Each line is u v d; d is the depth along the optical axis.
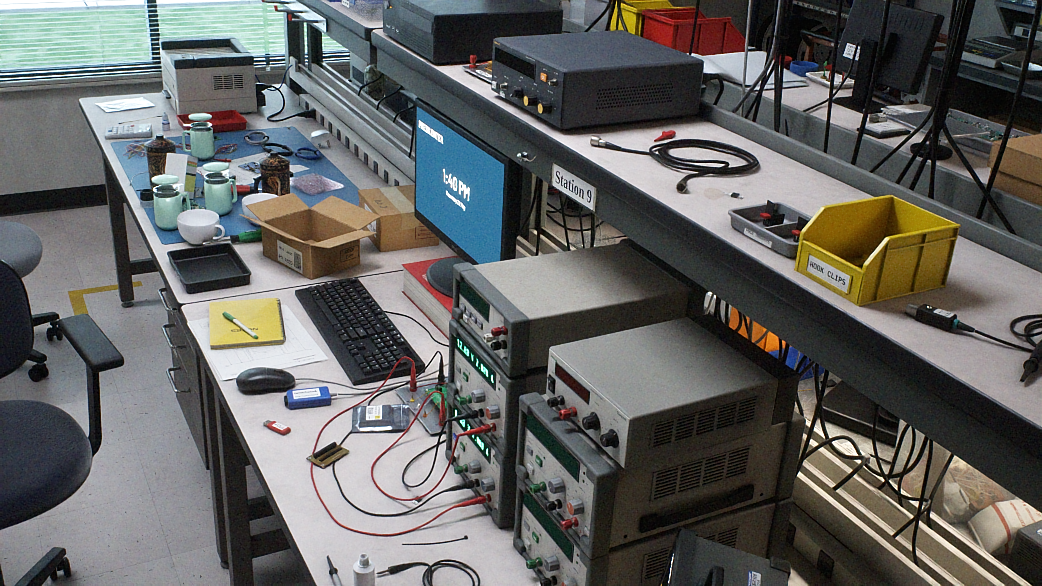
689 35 2.145
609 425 1.412
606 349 1.529
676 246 1.427
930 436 1.076
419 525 1.722
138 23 4.860
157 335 3.958
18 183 4.907
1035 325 1.128
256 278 2.540
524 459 1.604
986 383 1.013
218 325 2.284
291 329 2.309
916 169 1.578
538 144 1.709
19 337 2.381
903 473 1.669
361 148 3.350
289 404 2.012
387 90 3.942
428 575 1.599
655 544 1.507
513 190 2.091
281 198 2.723
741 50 2.224
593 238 2.314
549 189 3.204
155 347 3.874
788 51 6.134
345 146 3.497
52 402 3.505
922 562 1.579
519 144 1.795
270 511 2.809
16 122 4.799
